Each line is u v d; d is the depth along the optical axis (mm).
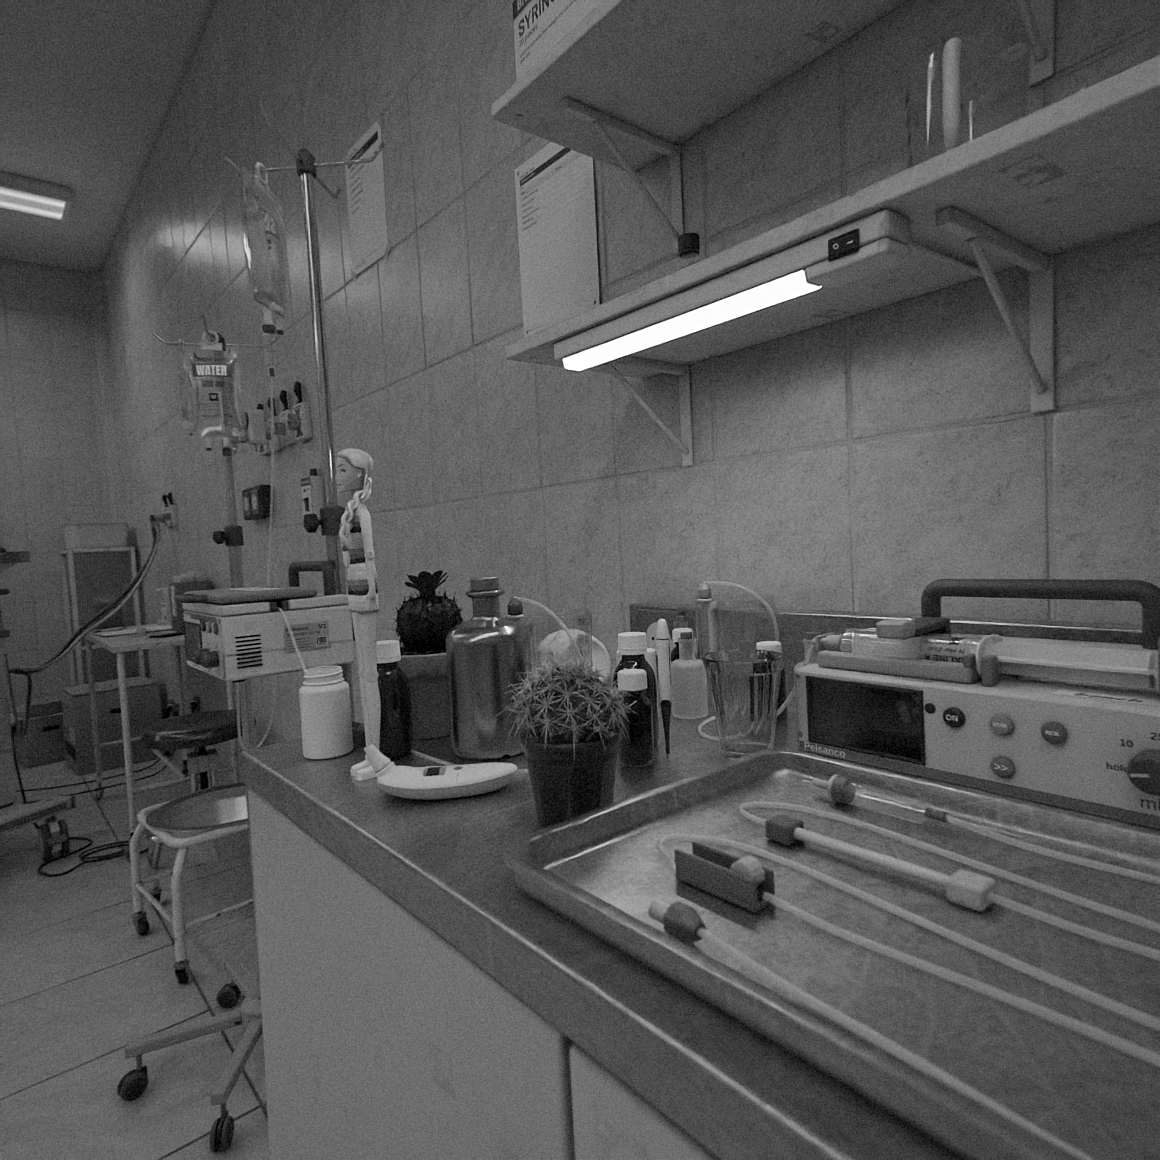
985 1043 282
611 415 1176
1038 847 444
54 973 2043
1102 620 685
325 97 1932
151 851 2644
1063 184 549
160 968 2029
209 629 972
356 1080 580
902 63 790
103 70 2895
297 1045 693
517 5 944
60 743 4252
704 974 303
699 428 1037
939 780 559
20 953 2161
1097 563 684
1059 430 700
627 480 1158
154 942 2167
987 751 529
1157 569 651
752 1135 265
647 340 776
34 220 4094
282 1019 726
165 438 3745
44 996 1938
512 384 1380
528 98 904
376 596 646
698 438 1039
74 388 4788
